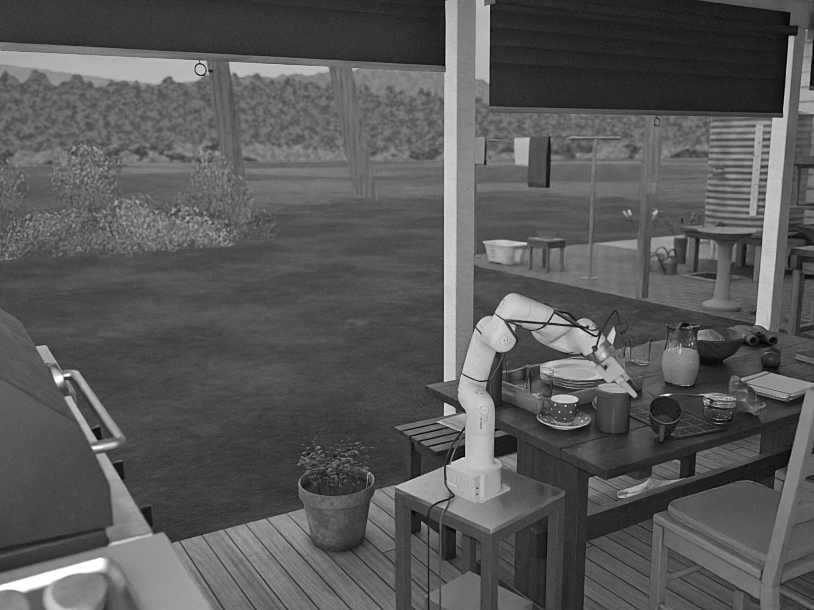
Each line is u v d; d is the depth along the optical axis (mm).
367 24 3042
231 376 5417
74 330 6836
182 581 1183
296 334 6621
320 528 3025
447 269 3522
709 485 2877
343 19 2987
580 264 10369
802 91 9370
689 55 3984
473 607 2238
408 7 3122
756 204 8799
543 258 10081
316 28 2938
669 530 2303
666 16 3802
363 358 5850
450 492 2151
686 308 7525
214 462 3934
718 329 3041
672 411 2191
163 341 6419
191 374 5473
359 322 7055
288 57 2899
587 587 2788
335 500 2958
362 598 2732
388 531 3207
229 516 3355
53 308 7794
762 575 2021
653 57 3855
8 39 2431
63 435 1242
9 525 1222
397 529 2247
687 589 2770
